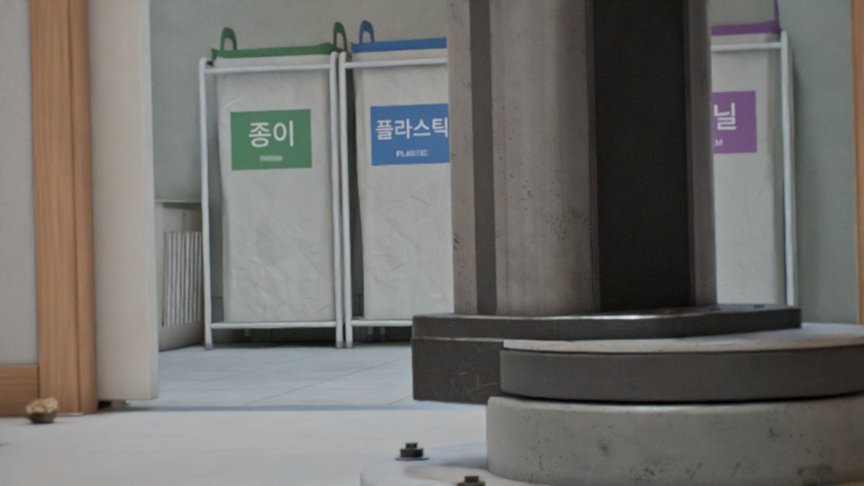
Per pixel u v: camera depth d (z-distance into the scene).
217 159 4.153
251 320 3.859
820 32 3.876
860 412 1.235
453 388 1.358
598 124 1.351
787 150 3.602
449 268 3.773
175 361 3.520
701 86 1.429
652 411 1.210
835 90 3.870
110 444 2.047
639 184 1.380
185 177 4.170
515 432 1.280
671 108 1.405
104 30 2.462
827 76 3.874
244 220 3.860
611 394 1.228
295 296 3.841
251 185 3.856
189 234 3.997
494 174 1.345
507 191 1.336
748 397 1.211
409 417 2.274
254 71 3.831
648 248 1.385
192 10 4.163
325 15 4.099
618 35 1.367
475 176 1.359
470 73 1.361
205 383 2.930
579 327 1.282
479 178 1.356
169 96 4.176
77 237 2.410
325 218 3.835
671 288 1.402
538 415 1.258
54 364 2.408
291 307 3.843
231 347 3.960
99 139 2.465
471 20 1.359
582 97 1.341
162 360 3.561
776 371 1.214
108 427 2.244
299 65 3.810
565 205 1.330
